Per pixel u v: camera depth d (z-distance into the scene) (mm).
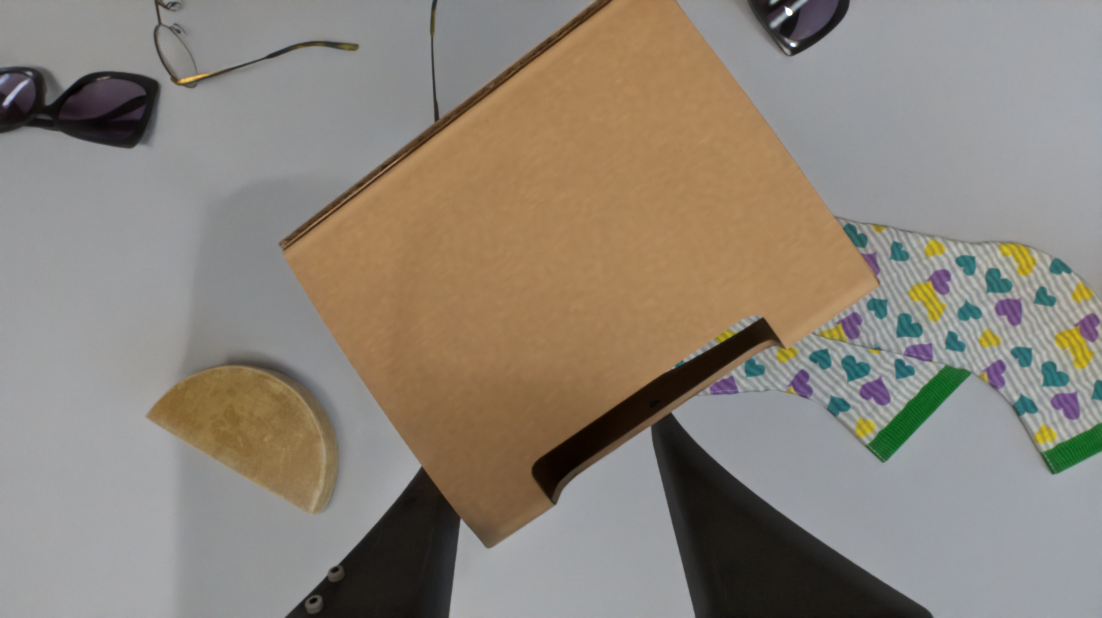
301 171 535
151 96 543
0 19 572
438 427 138
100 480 511
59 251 539
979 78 510
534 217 135
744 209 130
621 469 487
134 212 539
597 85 134
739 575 111
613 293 133
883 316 480
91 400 520
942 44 515
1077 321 476
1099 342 473
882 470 476
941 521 468
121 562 501
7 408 524
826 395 480
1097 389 469
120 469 511
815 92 516
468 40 541
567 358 135
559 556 482
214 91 549
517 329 135
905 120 509
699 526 123
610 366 135
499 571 483
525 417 137
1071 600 456
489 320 136
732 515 124
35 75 541
